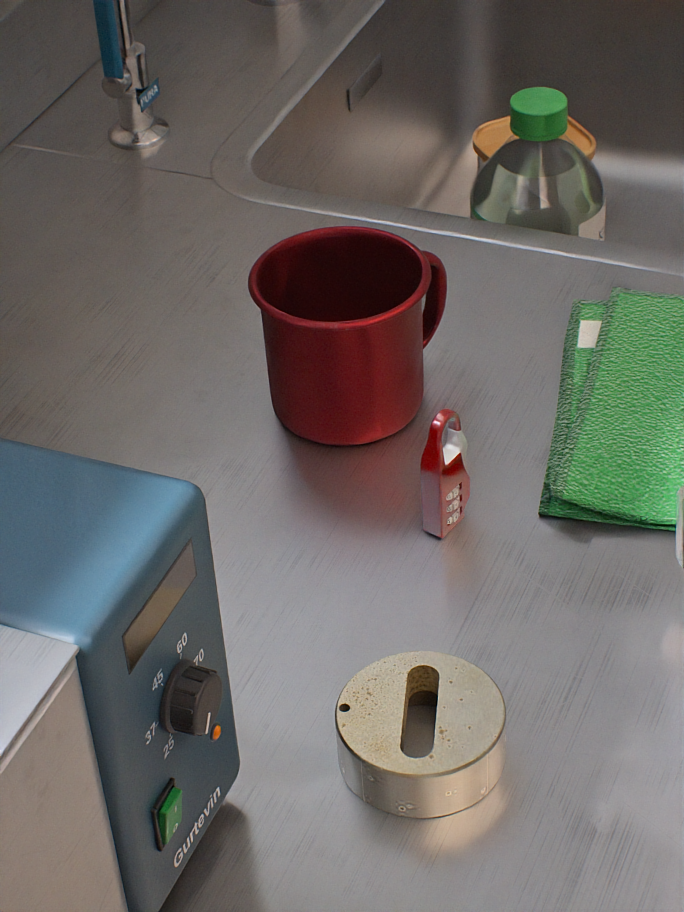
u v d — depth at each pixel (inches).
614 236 56.29
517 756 30.03
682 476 34.64
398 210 43.09
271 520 34.90
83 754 23.77
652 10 55.95
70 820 23.81
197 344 39.47
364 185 53.05
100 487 25.71
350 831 29.02
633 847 28.47
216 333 39.75
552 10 57.23
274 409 37.07
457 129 59.56
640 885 27.91
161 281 41.44
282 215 43.33
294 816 29.31
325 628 32.57
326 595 33.22
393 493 35.31
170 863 27.33
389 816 29.21
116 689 24.31
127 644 24.30
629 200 57.81
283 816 29.33
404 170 55.87
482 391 37.65
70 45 48.44
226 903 28.07
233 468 36.16
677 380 36.83
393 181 55.17
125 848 25.91
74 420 37.64
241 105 47.60
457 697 29.74
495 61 58.91
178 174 45.06
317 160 49.58
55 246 42.82
